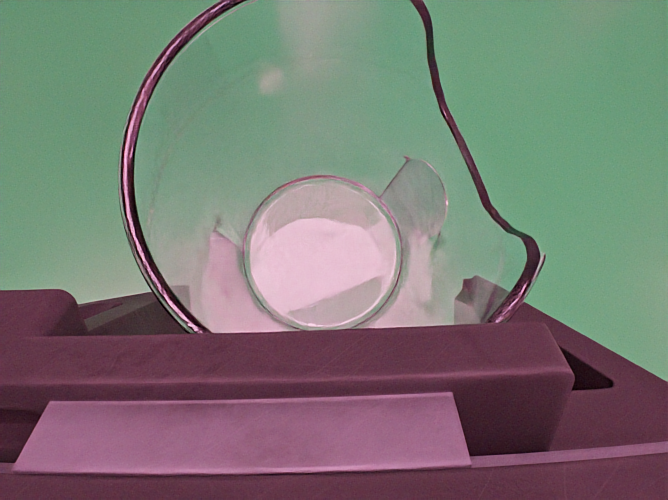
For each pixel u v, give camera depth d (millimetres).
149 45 366
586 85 414
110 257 317
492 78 401
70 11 366
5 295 59
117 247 319
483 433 50
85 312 84
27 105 339
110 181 332
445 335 50
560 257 362
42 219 318
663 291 367
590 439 67
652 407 71
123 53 361
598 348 83
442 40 406
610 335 350
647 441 66
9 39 352
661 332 356
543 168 383
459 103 389
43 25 359
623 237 375
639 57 435
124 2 375
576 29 433
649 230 381
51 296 58
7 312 56
